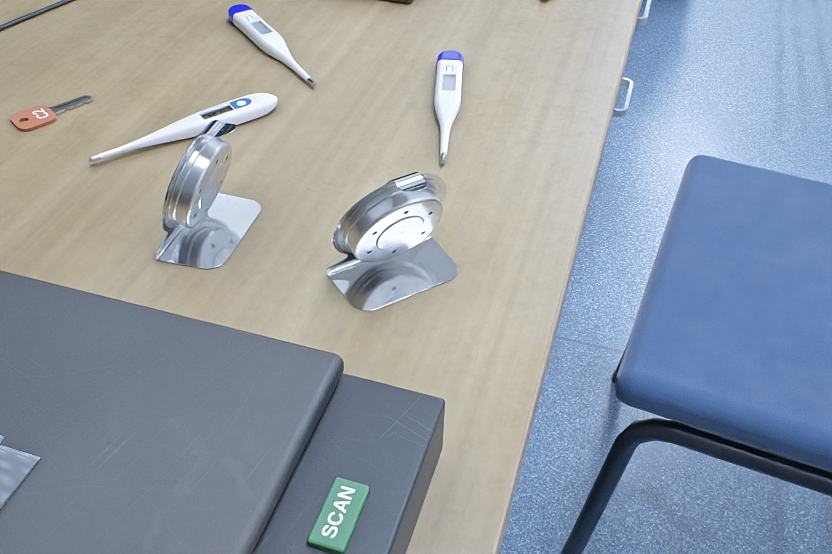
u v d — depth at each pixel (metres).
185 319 0.321
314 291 0.404
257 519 0.258
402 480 0.282
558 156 0.494
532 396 0.357
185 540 0.251
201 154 0.395
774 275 0.853
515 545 1.124
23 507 0.259
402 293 0.403
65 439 0.278
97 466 0.271
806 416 0.716
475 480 0.325
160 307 0.394
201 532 0.253
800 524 1.154
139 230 0.437
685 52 2.204
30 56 0.577
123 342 0.312
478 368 0.368
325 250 0.427
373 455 0.290
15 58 0.575
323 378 0.300
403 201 0.371
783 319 0.805
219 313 0.392
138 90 0.545
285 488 0.279
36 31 0.606
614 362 1.375
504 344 0.379
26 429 0.281
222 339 0.314
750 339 0.784
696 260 0.869
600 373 1.356
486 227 0.443
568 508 1.168
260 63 0.575
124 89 0.546
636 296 1.495
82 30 0.608
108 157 0.487
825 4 2.444
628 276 1.535
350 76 0.563
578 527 0.908
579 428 1.272
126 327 0.318
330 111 0.529
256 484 0.266
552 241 0.435
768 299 0.826
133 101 0.534
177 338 0.314
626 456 0.804
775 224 0.916
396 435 0.296
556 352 1.390
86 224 0.440
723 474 1.214
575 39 0.609
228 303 0.397
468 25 0.624
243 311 0.393
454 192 0.466
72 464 0.271
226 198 0.457
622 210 1.684
